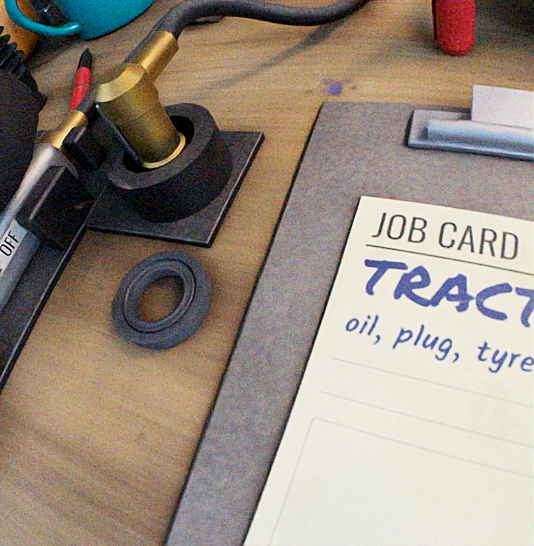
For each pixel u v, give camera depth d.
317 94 0.181
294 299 0.136
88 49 0.279
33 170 0.173
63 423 0.149
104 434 0.142
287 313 0.135
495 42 0.165
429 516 0.096
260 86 0.196
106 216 0.183
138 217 0.175
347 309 0.126
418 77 0.168
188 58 0.231
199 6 0.151
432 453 0.102
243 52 0.216
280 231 0.149
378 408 0.112
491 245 0.120
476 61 0.162
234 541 0.110
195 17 0.153
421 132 0.145
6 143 0.137
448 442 0.102
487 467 0.097
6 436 0.155
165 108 0.168
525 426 0.097
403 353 0.116
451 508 0.096
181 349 0.146
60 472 0.141
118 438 0.139
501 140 0.129
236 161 0.171
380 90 0.170
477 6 0.181
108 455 0.138
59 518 0.133
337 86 0.179
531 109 0.126
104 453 0.139
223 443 0.123
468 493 0.096
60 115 0.252
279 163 0.169
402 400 0.110
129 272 0.159
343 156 0.155
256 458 0.118
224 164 0.163
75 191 0.177
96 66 0.269
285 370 0.127
